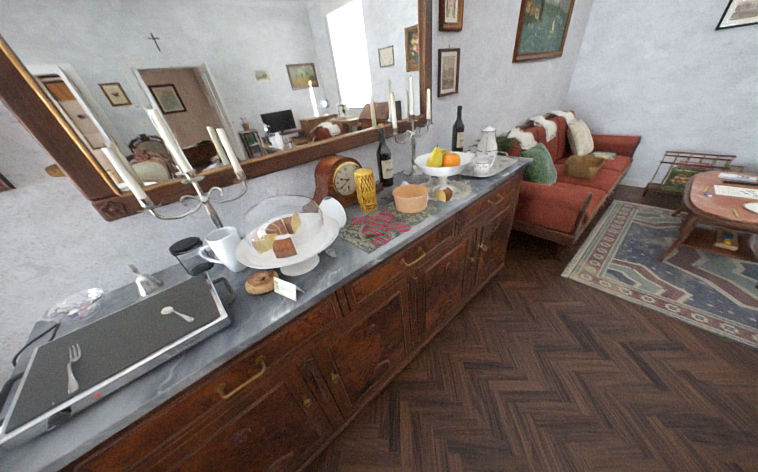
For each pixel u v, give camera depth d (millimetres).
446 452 1031
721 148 2277
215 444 645
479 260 1411
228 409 641
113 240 744
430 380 1281
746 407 1045
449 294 1349
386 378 1207
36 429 421
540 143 2078
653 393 1124
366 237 870
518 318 1533
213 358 530
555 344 1368
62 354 529
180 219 836
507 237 1688
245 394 657
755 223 1387
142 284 731
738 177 1796
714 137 2278
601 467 943
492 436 1059
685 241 1732
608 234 2126
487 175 1236
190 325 557
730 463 914
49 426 420
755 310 1398
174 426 551
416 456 1031
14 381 506
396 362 1209
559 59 2394
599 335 1383
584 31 2556
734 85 2086
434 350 1418
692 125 2338
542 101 2483
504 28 1644
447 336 1484
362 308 869
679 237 1688
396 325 1072
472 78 1608
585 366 1254
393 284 947
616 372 1215
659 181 2665
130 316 604
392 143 1348
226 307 657
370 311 908
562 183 2146
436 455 1027
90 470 472
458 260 1266
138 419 497
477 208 1194
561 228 1787
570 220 1720
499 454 1007
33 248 647
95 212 698
